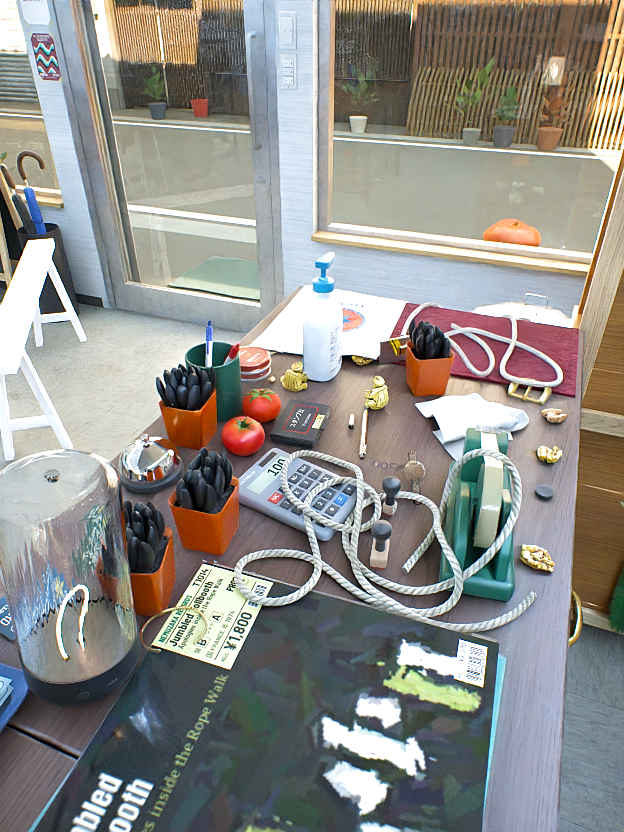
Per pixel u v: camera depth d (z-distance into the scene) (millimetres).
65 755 495
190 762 476
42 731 510
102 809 449
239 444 790
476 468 725
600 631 1628
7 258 3121
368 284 2683
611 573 1482
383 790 460
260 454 825
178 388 790
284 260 2777
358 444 844
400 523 715
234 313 3055
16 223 3154
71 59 2642
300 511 708
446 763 476
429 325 916
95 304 3376
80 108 2756
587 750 1368
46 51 2660
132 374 2760
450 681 534
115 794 457
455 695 523
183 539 673
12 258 3350
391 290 2657
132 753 482
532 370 1006
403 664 548
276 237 2729
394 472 793
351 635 573
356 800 454
